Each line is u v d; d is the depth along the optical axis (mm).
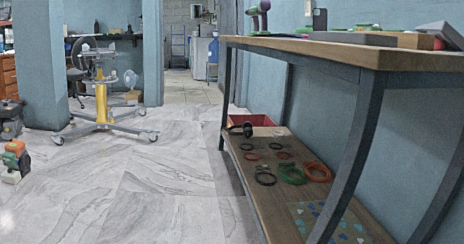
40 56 1996
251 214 910
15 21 2004
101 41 3498
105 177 1375
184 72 5142
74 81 2892
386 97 514
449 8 227
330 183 730
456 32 179
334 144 843
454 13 214
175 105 2792
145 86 2725
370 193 514
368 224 430
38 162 1548
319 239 312
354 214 506
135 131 1883
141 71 3427
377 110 247
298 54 533
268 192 802
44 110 2096
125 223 970
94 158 1619
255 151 1166
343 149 762
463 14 188
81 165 1522
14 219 961
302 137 1191
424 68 174
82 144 1849
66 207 1087
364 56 241
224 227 867
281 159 1032
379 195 461
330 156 861
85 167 1496
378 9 538
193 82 4055
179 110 2599
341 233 457
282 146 1151
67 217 1011
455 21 214
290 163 950
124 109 2733
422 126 329
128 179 1346
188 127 2098
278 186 824
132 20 3317
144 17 2576
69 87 3660
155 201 1122
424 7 314
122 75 3514
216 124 2110
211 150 1623
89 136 2005
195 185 1227
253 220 867
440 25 209
